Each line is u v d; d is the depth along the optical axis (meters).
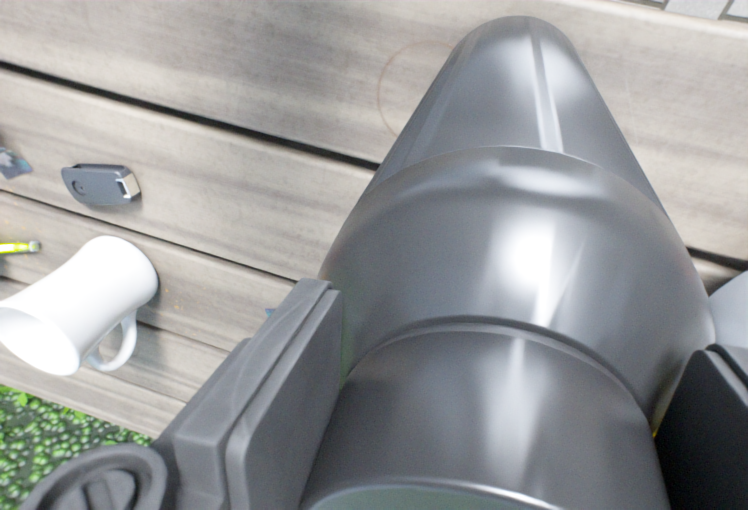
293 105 0.338
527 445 0.054
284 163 0.369
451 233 0.078
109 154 0.412
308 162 0.363
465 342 0.068
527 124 0.100
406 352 0.071
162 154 0.396
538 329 0.071
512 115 0.106
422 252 0.079
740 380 0.061
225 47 0.326
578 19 0.261
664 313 0.075
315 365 0.069
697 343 0.079
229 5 0.309
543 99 0.118
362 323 0.085
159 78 0.355
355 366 0.087
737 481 0.056
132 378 0.635
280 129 0.352
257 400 0.052
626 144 0.121
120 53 0.351
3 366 0.720
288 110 0.341
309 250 0.414
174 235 0.450
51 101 0.395
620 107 0.281
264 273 0.460
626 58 0.266
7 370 0.724
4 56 0.382
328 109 0.332
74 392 0.708
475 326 0.071
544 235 0.074
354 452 0.061
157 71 0.352
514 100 0.116
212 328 0.519
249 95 0.343
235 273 0.458
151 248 0.470
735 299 0.285
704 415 0.064
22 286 0.581
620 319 0.072
